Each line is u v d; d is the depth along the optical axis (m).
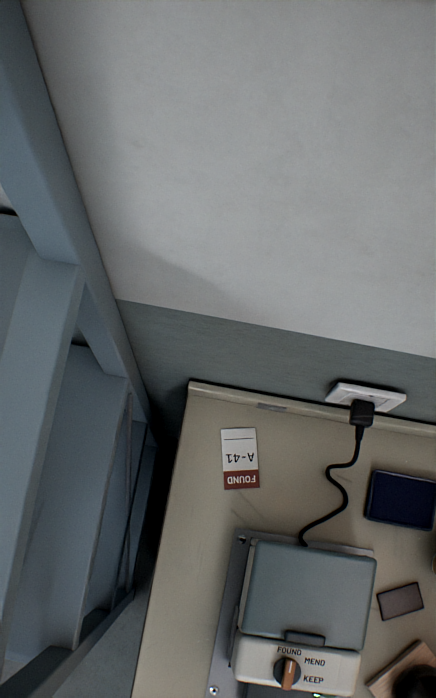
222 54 0.290
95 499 0.811
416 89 0.286
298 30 0.265
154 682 0.886
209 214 0.449
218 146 0.366
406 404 0.869
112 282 0.620
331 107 0.312
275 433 0.976
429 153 0.331
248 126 0.341
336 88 0.297
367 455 0.971
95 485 0.815
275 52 0.282
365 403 0.817
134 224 0.487
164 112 0.343
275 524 0.944
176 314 0.679
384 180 0.365
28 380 0.460
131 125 0.360
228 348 0.766
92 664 1.585
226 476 0.957
